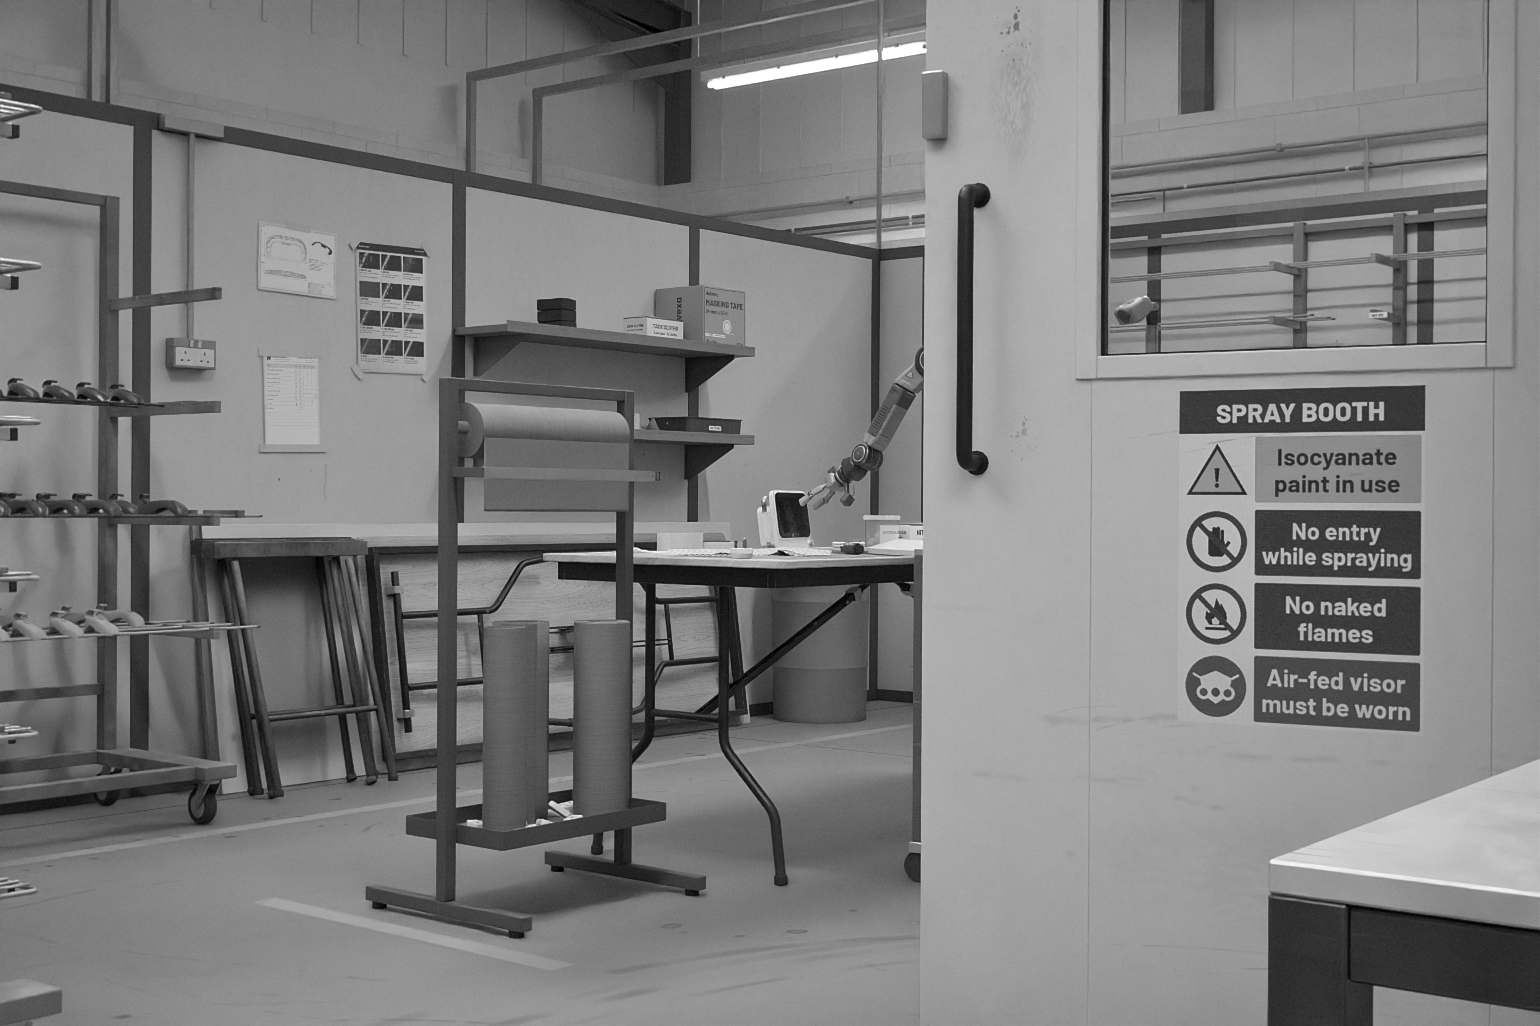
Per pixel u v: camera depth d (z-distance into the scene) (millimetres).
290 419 5882
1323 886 863
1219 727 2371
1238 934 2358
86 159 5337
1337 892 859
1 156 5138
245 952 3596
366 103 10863
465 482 6454
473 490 6483
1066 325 2470
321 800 5437
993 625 2518
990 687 2520
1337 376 2301
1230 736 2364
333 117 10680
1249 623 2352
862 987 3363
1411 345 2257
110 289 5278
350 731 5910
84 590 5339
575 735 4125
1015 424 2504
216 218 5673
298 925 3828
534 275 6703
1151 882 2413
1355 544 2290
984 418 2525
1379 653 2276
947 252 2552
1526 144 2197
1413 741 2257
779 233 7788
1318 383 2312
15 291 5172
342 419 6044
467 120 11286
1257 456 2348
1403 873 848
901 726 7350
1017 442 2503
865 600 7520
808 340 7947
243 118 10068
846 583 4372
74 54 9428
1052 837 2478
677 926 3840
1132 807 2425
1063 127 2472
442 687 3858
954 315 2547
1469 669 2226
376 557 6005
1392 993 2268
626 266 7074
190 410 5032
